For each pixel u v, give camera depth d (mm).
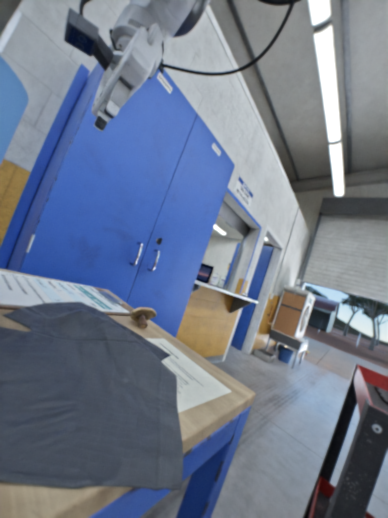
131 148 764
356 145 3997
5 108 167
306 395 2447
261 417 1655
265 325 3752
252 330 3481
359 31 2361
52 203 615
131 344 246
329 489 515
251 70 3194
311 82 3118
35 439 113
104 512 108
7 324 228
